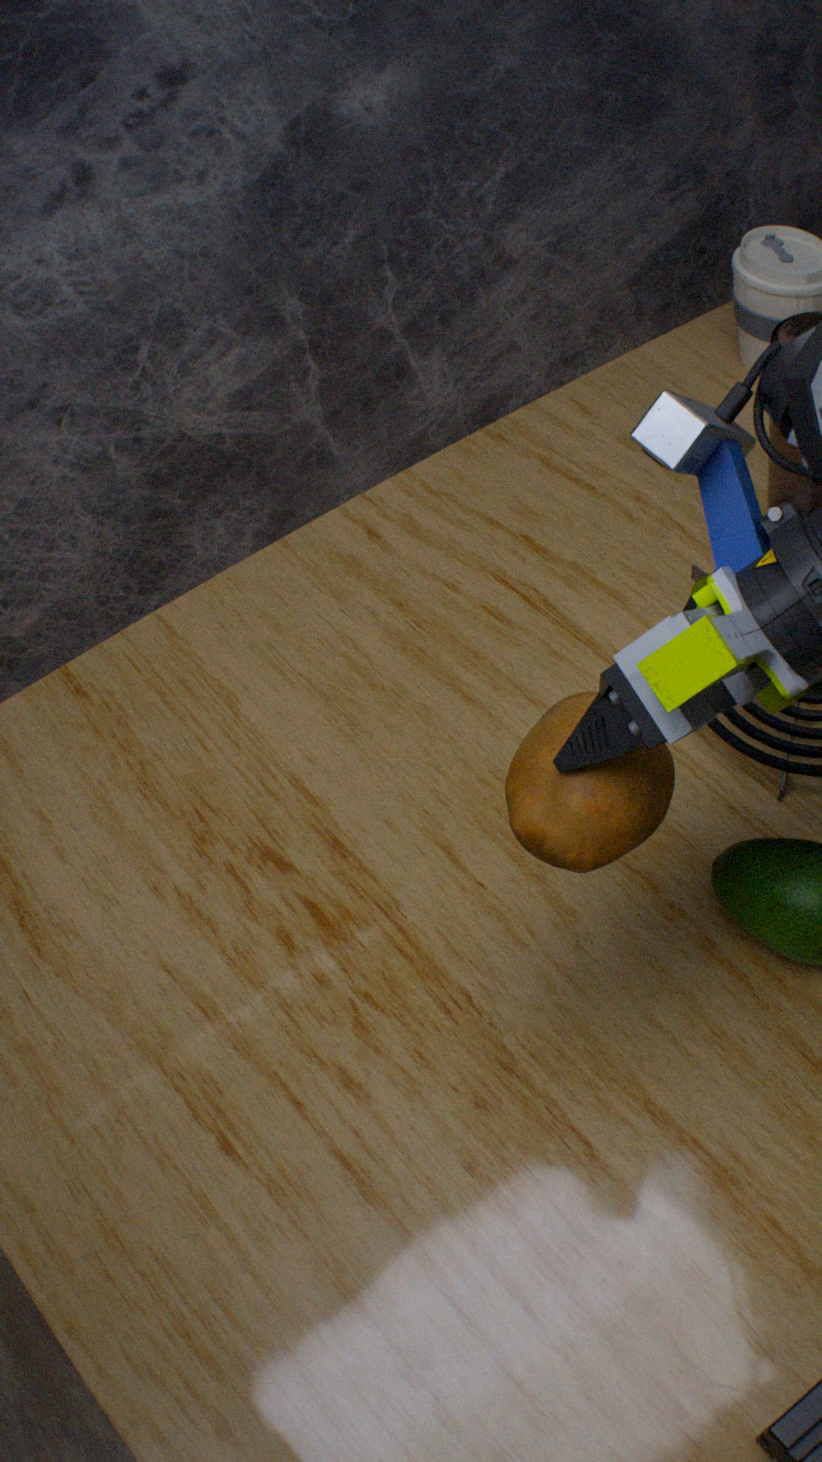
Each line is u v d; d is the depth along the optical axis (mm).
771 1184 641
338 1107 693
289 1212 655
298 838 810
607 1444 561
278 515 972
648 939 744
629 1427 565
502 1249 634
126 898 791
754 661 528
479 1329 606
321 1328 612
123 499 866
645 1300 608
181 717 882
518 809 555
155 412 837
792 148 1071
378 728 861
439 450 1040
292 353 880
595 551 952
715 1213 634
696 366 1093
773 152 1059
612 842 546
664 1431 562
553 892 770
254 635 925
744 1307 600
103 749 870
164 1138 687
